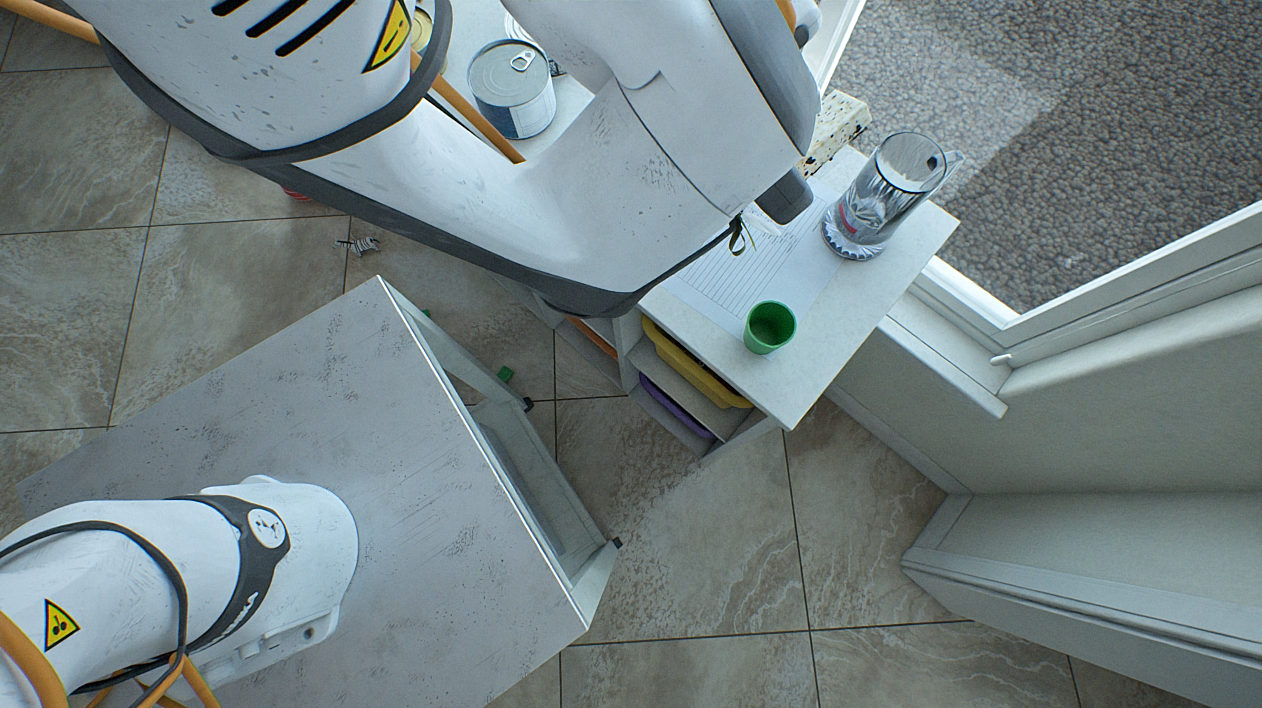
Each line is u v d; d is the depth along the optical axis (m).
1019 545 0.980
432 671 0.496
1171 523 0.744
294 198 1.507
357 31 0.110
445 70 0.699
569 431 1.370
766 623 1.246
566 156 0.253
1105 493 0.892
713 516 1.311
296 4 0.098
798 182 0.395
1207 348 0.577
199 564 0.355
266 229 1.535
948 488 1.292
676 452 1.354
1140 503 0.815
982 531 1.109
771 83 0.214
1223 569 0.639
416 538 0.528
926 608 1.251
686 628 1.245
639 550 1.292
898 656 1.225
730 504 1.318
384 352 0.580
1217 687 0.625
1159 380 0.651
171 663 0.329
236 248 1.519
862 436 1.360
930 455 1.251
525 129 0.650
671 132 0.226
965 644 1.230
